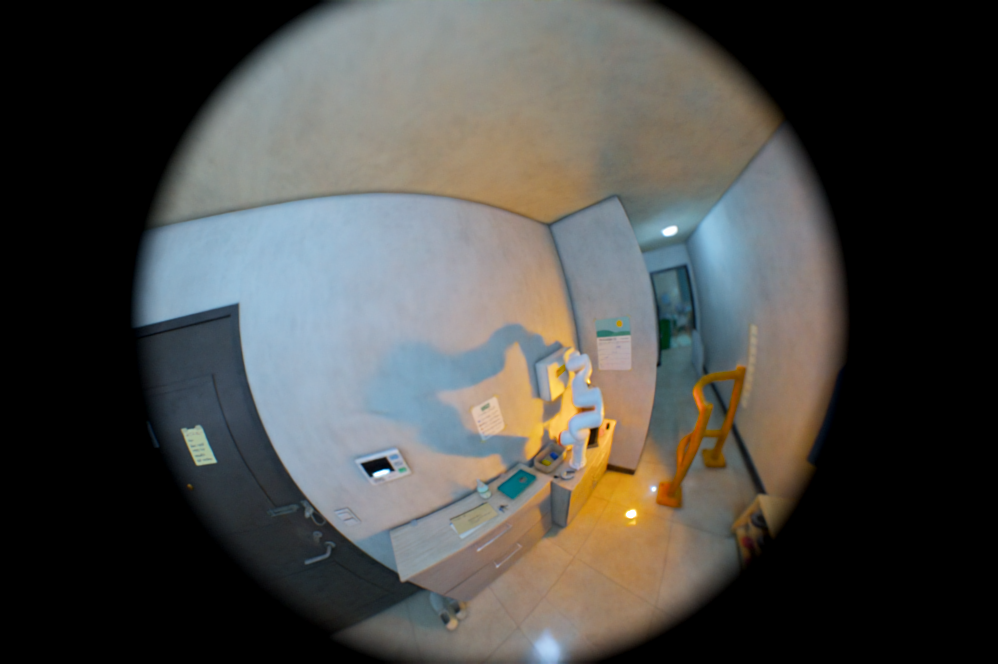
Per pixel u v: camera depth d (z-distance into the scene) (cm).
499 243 95.4
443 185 66.9
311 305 38.0
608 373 115.8
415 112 22.9
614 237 94.3
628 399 99.9
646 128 21.8
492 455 74.1
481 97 22.2
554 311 118.5
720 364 86.4
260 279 22.4
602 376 120.4
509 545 39.2
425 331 65.5
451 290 74.4
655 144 27.4
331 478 27.0
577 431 60.6
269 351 24.4
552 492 69.9
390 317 57.8
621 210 82.4
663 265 220.8
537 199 93.6
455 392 69.2
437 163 50.6
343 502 25.1
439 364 67.1
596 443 88.0
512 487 62.1
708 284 113.6
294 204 28.6
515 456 83.0
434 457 56.9
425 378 62.7
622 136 30.8
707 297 124.0
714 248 75.7
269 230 22.7
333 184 35.1
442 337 69.5
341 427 37.7
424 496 47.6
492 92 20.6
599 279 112.9
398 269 61.1
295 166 17.1
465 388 72.2
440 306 70.6
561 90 18.1
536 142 44.5
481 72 13.6
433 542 27.8
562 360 102.6
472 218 86.1
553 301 119.4
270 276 25.5
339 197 42.6
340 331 45.0
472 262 82.7
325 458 28.9
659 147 27.9
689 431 79.2
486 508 49.0
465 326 76.4
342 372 43.3
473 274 82.2
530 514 51.6
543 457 93.3
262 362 21.7
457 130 35.1
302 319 35.2
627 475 85.2
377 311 54.9
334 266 44.4
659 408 147.8
